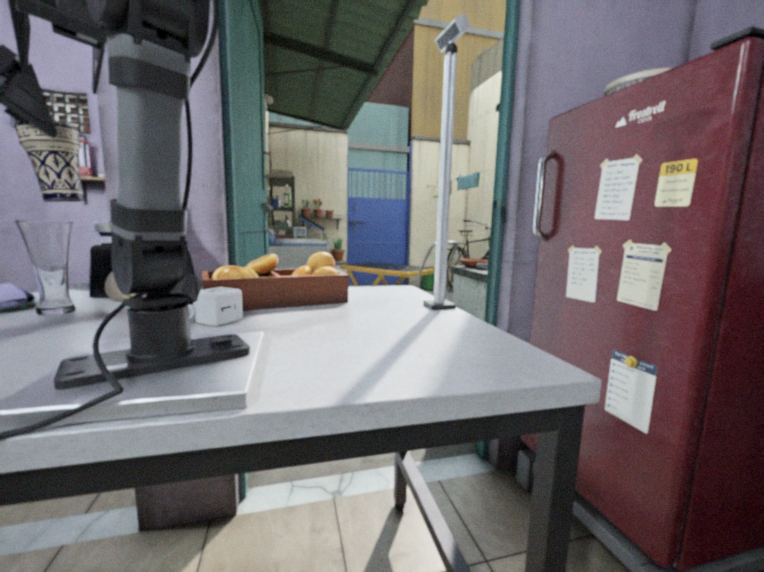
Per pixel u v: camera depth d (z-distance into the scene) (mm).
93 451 319
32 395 337
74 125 2819
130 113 350
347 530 1141
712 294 735
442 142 794
